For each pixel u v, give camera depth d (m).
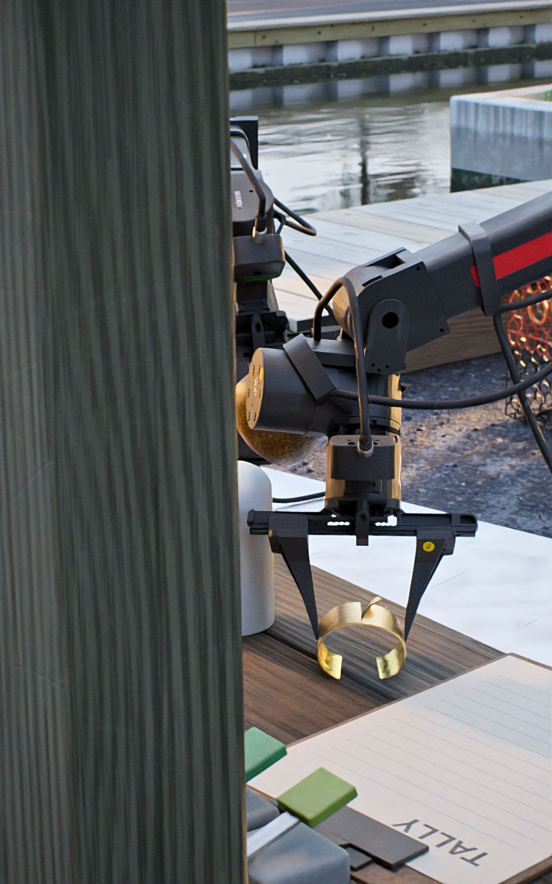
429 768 1.249
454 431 4.879
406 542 1.904
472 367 5.495
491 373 5.427
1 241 0.739
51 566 0.755
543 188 7.092
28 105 0.701
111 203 0.726
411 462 4.632
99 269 0.730
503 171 10.100
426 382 5.344
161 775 0.804
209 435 0.779
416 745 1.282
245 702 1.365
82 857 0.789
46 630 0.769
